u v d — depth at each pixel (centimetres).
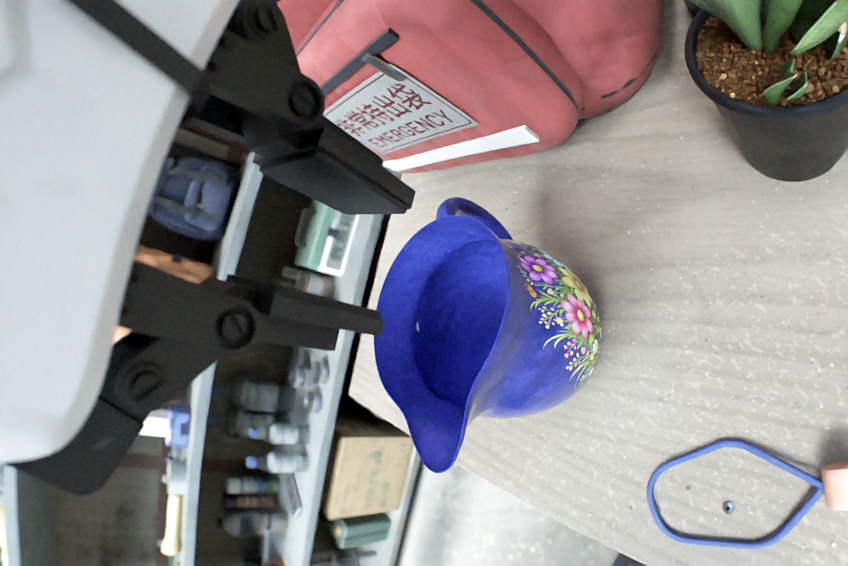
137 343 6.6
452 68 17.2
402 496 135.3
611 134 24.7
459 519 124.0
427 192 41.3
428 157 29.6
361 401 42.2
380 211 11.4
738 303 16.6
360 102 22.5
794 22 9.2
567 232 26.3
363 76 19.6
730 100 11.6
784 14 7.9
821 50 9.0
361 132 27.4
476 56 16.2
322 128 7.9
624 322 21.6
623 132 24.0
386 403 38.5
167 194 90.4
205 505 126.4
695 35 13.1
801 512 11.5
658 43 19.6
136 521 108.0
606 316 22.7
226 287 7.4
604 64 19.4
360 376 43.5
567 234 26.2
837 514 10.6
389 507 131.5
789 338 14.2
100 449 5.3
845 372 11.9
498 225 25.1
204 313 6.4
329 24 17.0
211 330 6.6
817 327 13.3
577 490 21.2
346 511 119.3
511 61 16.7
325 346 9.9
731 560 13.5
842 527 10.3
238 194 101.4
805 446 12.5
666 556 16.0
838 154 12.0
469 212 23.8
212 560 127.5
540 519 101.0
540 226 28.3
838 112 9.1
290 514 119.7
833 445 11.6
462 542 120.2
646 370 19.9
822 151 11.6
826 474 10.7
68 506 91.7
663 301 20.0
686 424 17.4
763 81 10.8
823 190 13.7
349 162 8.6
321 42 18.1
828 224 13.4
